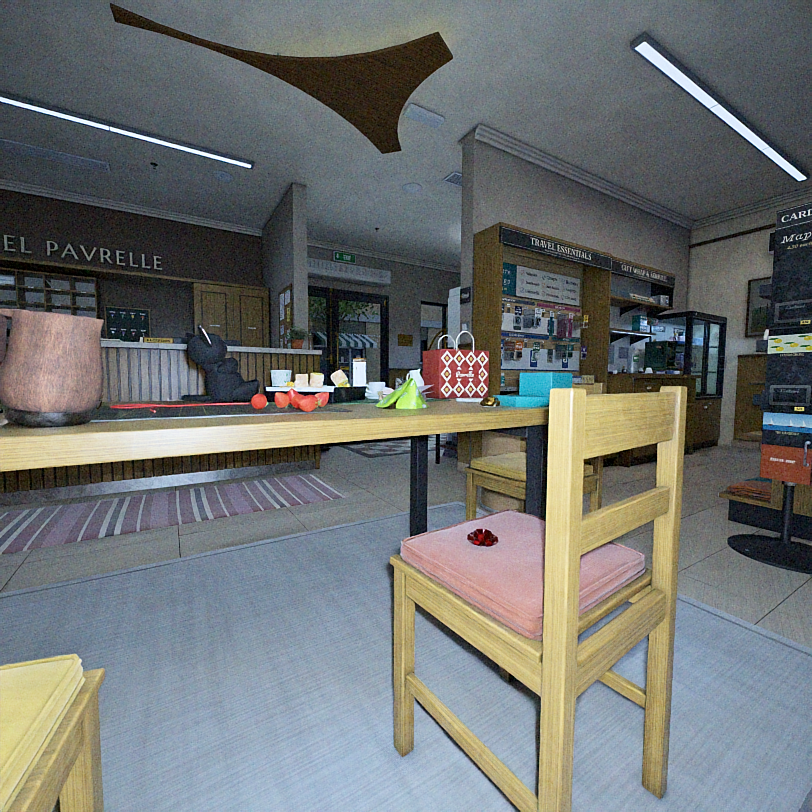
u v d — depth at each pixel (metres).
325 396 0.992
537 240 3.196
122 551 1.871
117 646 1.197
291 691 1.027
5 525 2.183
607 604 0.670
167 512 2.405
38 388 0.580
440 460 3.998
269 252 5.051
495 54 2.469
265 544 1.942
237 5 2.150
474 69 2.589
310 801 0.760
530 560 0.739
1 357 0.628
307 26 2.277
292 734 0.903
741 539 1.974
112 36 2.346
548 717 0.543
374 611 1.383
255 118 3.081
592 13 2.192
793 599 1.475
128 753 0.857
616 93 2.803
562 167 3.704
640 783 0.795
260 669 1.105
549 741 0.543
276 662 1.133
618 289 4.310
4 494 2.524
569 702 0.534
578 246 3.474
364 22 2.250
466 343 3.325
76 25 2.274
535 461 1.191
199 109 2.980
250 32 2.317
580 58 2.498
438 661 1.139
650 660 0.767
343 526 2.183
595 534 0.570
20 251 4.162
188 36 2.246
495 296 3.051
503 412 0.962
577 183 3.900
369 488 2.963
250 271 5.358
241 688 1.037
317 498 2.696
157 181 4.067
